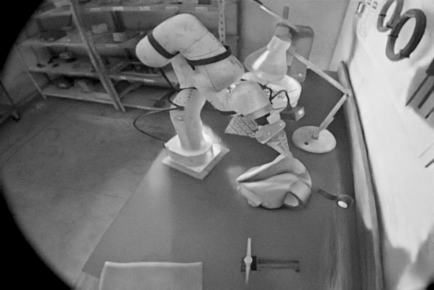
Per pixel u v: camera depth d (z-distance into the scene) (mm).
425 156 383
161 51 439
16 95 2396
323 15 1601
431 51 411
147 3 1429
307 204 660
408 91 489
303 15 1635
